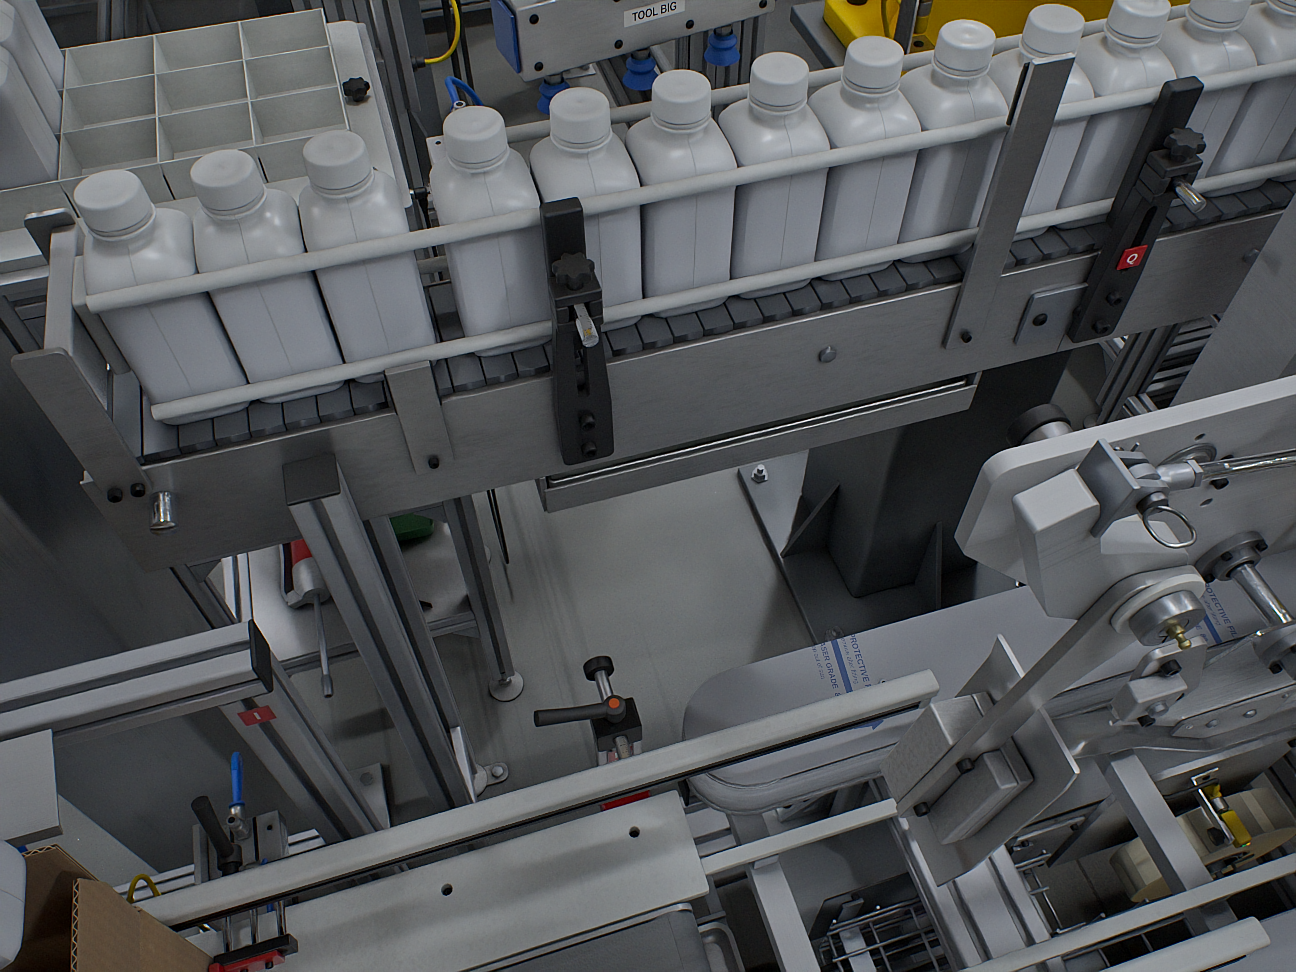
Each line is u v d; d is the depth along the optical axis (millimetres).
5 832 652
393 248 689
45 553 792
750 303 852
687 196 746
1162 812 1011
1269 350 911
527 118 2859
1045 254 888
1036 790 632
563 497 928
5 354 803
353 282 718
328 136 686
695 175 737
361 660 1867
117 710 702
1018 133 747
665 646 1881
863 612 1899
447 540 1655
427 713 1084
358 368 763
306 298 719
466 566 1480
